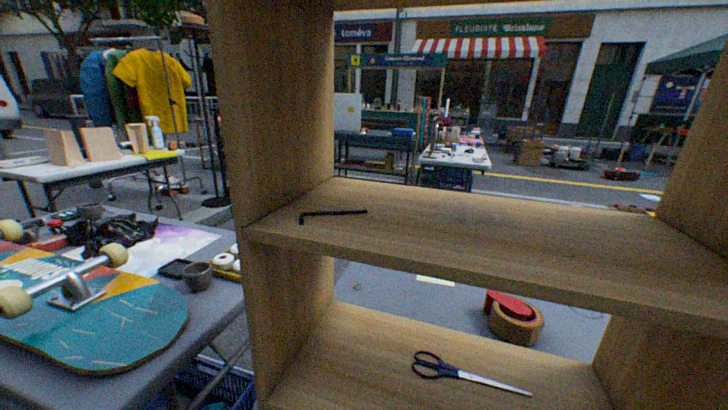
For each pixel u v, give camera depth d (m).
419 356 0.493
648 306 0.216
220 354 0.816
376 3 0.392
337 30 11.100
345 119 3.963
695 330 0.211
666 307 0.214
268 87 0.319
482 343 0.524
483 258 0.272
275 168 0.353
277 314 0.407
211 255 0.863
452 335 0.540
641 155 6.752
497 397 0.430
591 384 0.455
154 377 0.494
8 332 0.504
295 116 0.379
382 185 0.487
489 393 0.435
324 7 0.410
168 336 0.556
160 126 2.707
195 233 0.991
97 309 0.559
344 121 3.977
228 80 0.264
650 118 6.987
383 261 0.276
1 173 1.661
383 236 0.308
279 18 0.320
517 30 9.386
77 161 1.826
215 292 0.705
